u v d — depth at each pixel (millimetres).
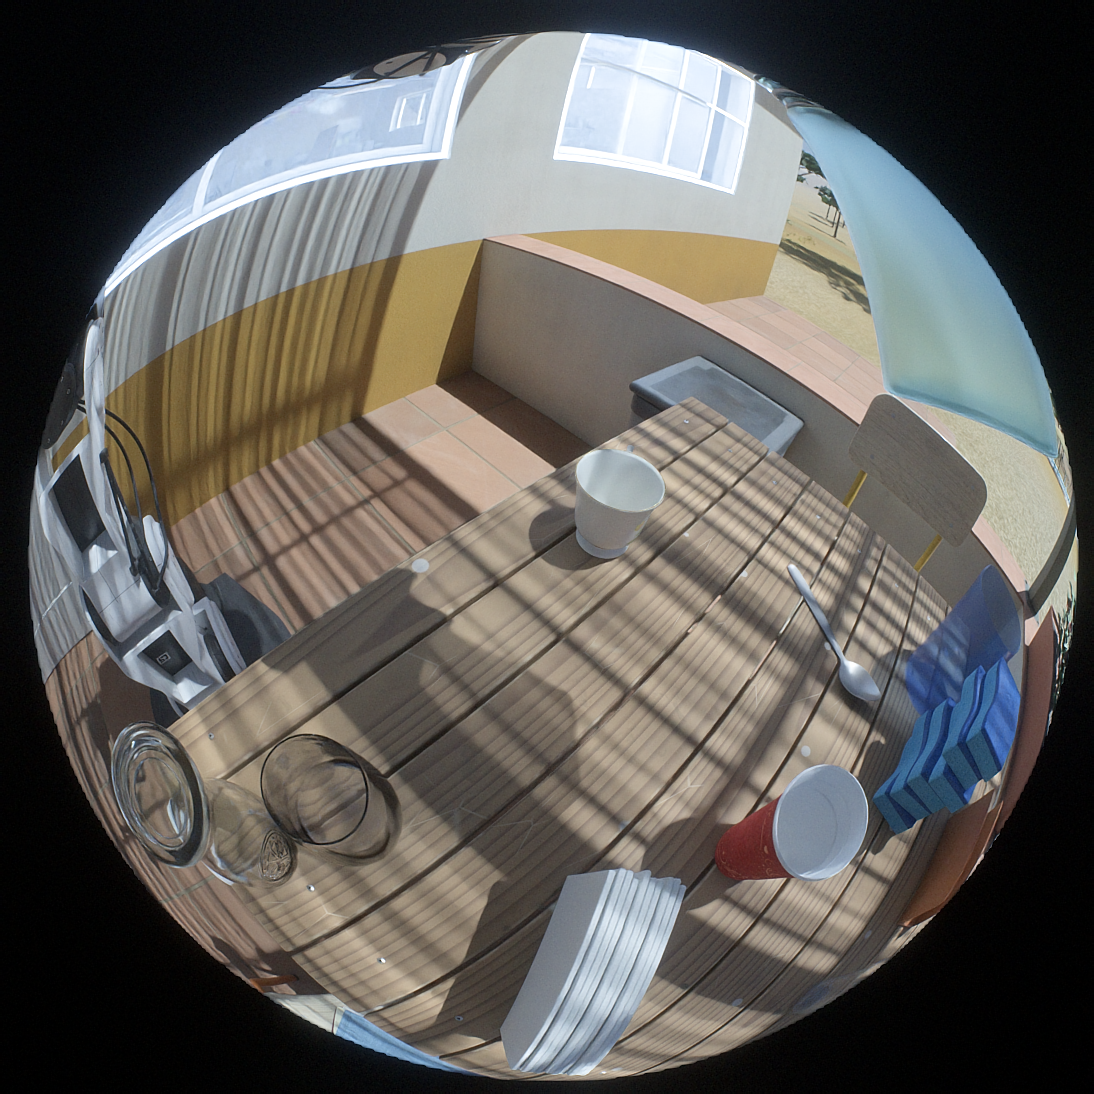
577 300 1436
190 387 1044
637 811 317
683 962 233
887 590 497
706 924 256
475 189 1318
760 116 1721
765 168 2307
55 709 598
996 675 239
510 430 1757
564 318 1517
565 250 1494
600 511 407
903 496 822
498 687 375
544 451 1705
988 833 188
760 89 1367
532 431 1770
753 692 392
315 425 1569
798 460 1202
